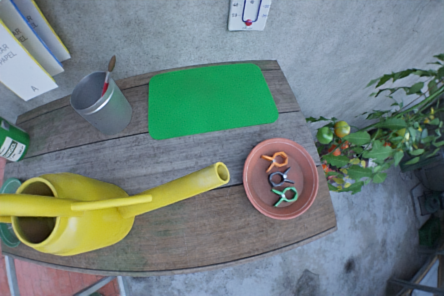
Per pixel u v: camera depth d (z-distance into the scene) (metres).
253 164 0.285
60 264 0.205
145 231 0.246
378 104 0.760
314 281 0.868
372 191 1.104
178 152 0.297
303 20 0.281
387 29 0.269
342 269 0.884
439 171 0.909
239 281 0.891
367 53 0.372
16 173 0.261
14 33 0.110
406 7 0.184
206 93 0.339
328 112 0.767
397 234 0.941
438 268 0.532
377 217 1.018
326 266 0.905
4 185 0.225
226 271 0.916
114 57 0.187
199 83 0.348
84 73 0.306
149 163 0.288
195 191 0.127
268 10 0.251
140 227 0.248
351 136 0.324
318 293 0.829
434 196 0.817
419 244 0.863
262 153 0.292
